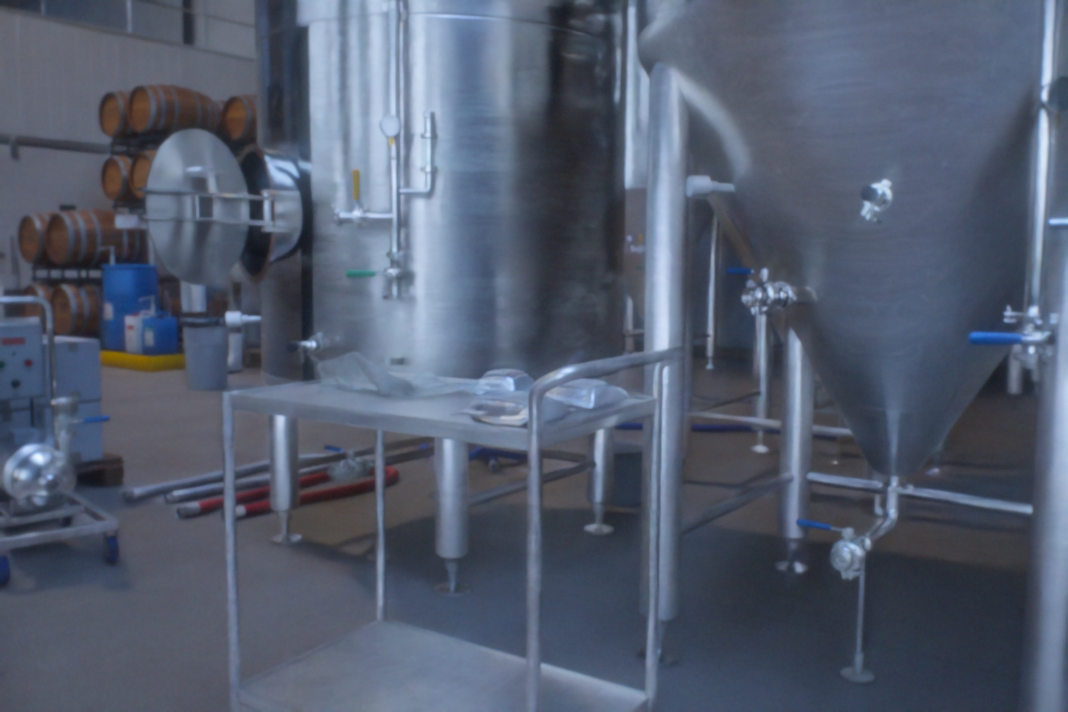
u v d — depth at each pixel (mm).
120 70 13476
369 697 1981
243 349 9973
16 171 12323
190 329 8040
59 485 3356
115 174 11983
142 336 9556
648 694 1978
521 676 2089
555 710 1930
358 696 1985
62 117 12862
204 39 14611
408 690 2016
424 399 1932
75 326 10389
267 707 1955
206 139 2822
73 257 10349
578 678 2081
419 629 2333
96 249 10447
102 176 12137
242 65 15098
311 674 2089
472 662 2160
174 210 2731
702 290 11197
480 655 2199
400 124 2817
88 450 4520
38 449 3492
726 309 11021
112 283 9863
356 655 2193
